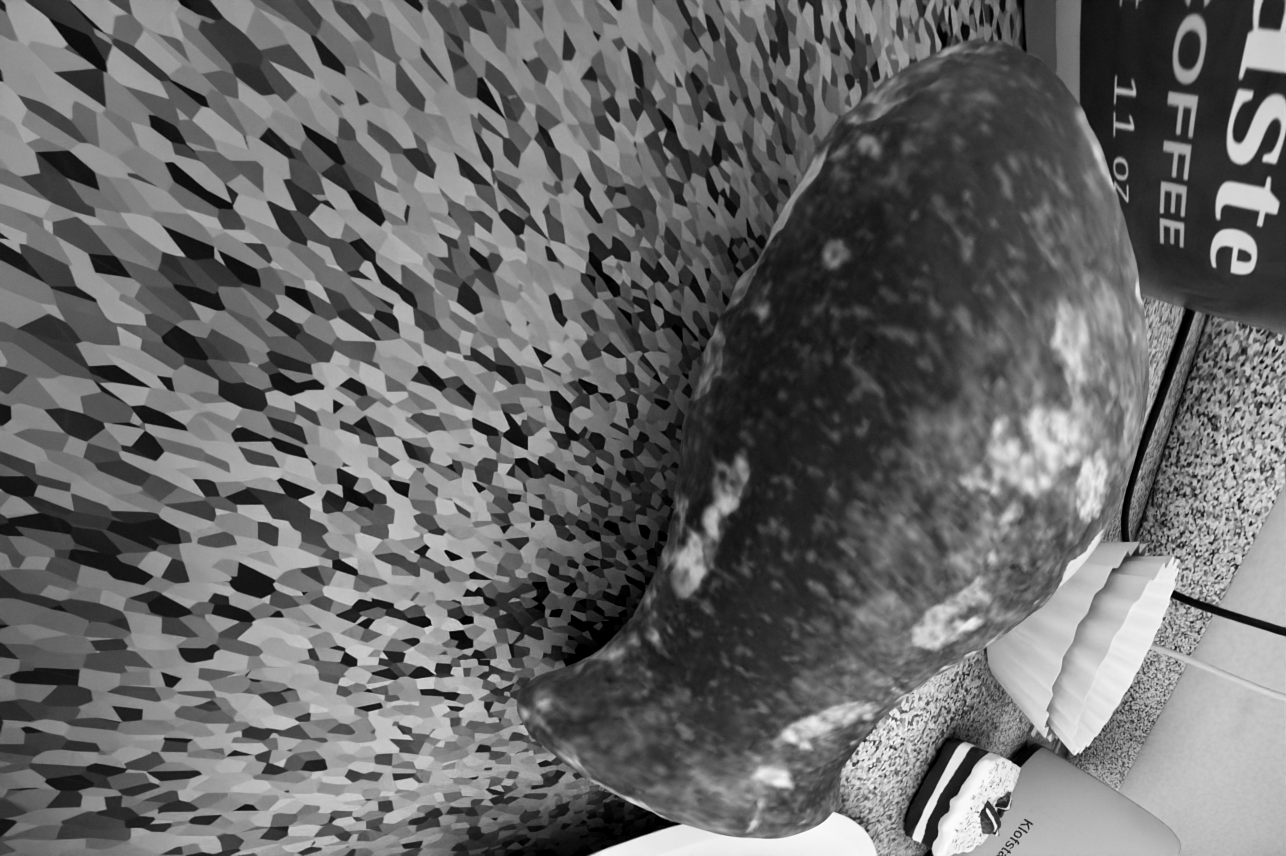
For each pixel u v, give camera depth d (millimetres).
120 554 52
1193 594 388
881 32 84
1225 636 417
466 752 88
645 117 67
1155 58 97
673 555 77
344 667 70
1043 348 68
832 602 76
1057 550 92
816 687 86
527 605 84
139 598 55
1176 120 103
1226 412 296
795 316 63
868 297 61
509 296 65
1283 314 131
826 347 63
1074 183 64
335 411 59
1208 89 97
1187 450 322
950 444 69
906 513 72
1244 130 99
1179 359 273
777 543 71
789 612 76
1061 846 360
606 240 70
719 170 76
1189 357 284
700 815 84
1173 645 431
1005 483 75
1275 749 467
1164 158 109
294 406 56
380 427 62
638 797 79
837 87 83
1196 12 90
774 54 75
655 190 72
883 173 60
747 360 66
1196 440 315
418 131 54
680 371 85
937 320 63
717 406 68
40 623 51
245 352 52
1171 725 523
